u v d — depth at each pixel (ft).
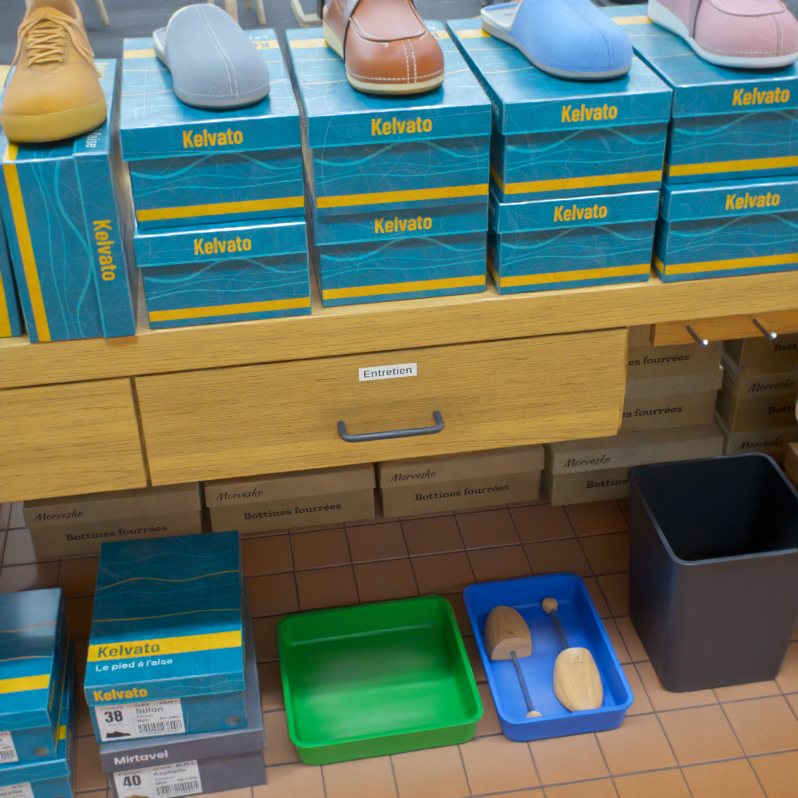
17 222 4.234
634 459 7.697
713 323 5.198
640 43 4.815
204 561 6.223
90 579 7.333
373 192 4.421
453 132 4.324
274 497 7.520
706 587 5.999
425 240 4.591
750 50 4.426
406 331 4.729
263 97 4.320
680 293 4.834
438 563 7.392
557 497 7.789
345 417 4.910
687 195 4.584
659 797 5.927
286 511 7.615
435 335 4.760
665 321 4.895
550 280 4.735
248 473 4.984
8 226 4.237
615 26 4.465
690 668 6.363
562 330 4.840
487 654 6.726
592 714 6.130
